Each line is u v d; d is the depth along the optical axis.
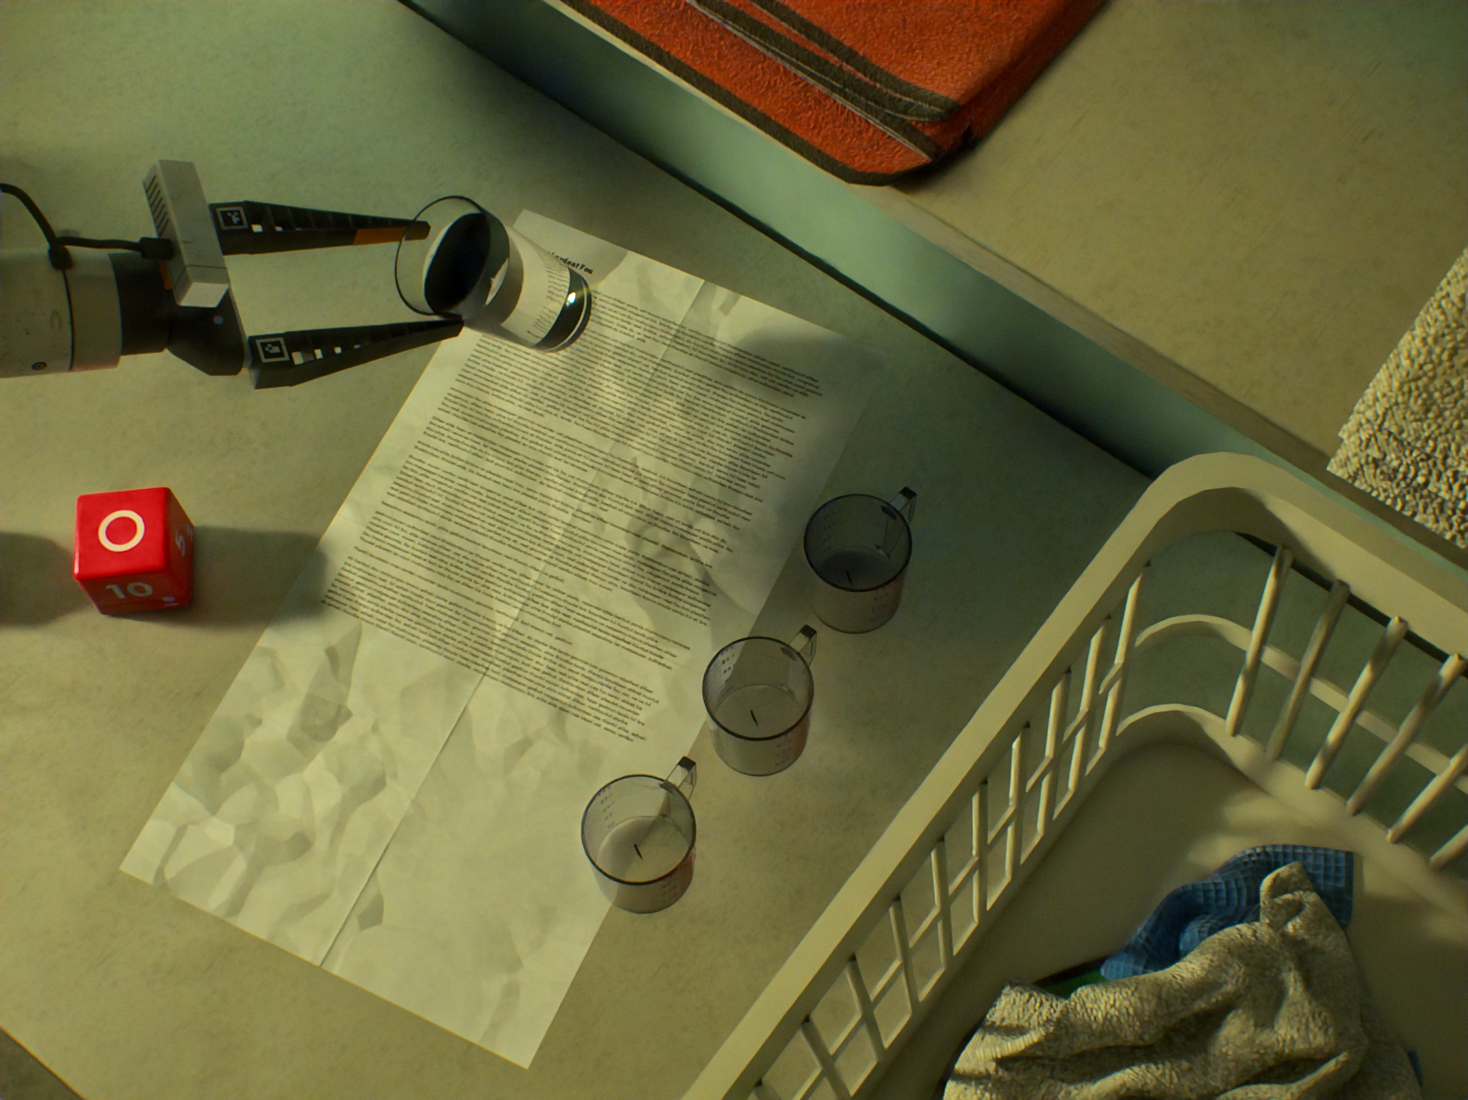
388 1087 1.293
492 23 1.600
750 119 0.924
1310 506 1.133
